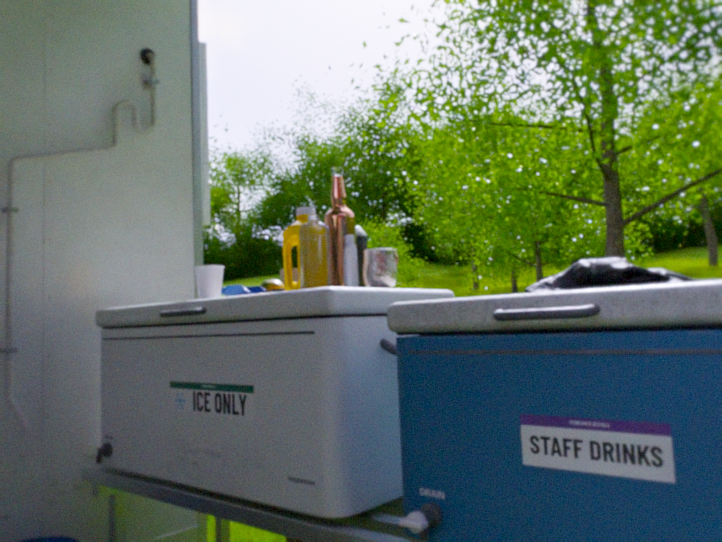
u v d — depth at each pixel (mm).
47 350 1847
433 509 1022
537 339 930
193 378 1494
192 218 2280
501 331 984
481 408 986
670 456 804
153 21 2229
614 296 856
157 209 2173
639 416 831
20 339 1794
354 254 1466
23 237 1826
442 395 1034
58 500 1834
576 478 882
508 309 958
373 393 1279
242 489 1357
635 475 830
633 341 840
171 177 2228
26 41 1883
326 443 1204
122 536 1795
